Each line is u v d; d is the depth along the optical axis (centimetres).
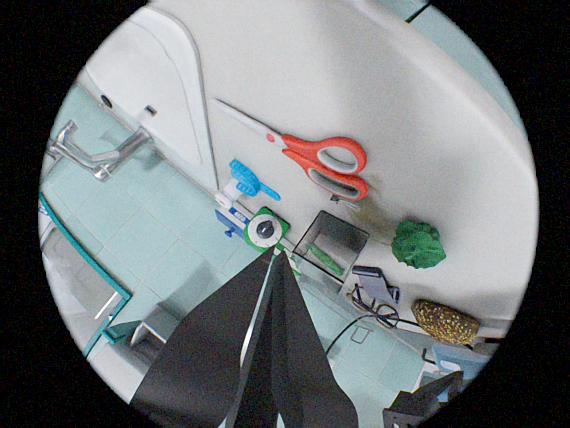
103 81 48.8
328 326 62.3
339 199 25.8
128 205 59.2
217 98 25.5
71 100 63.3
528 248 14.6
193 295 56.6
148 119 49.6
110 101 52.1
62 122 60.4
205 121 30.6
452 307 30.1
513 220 14.2
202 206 64.2
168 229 60.1
